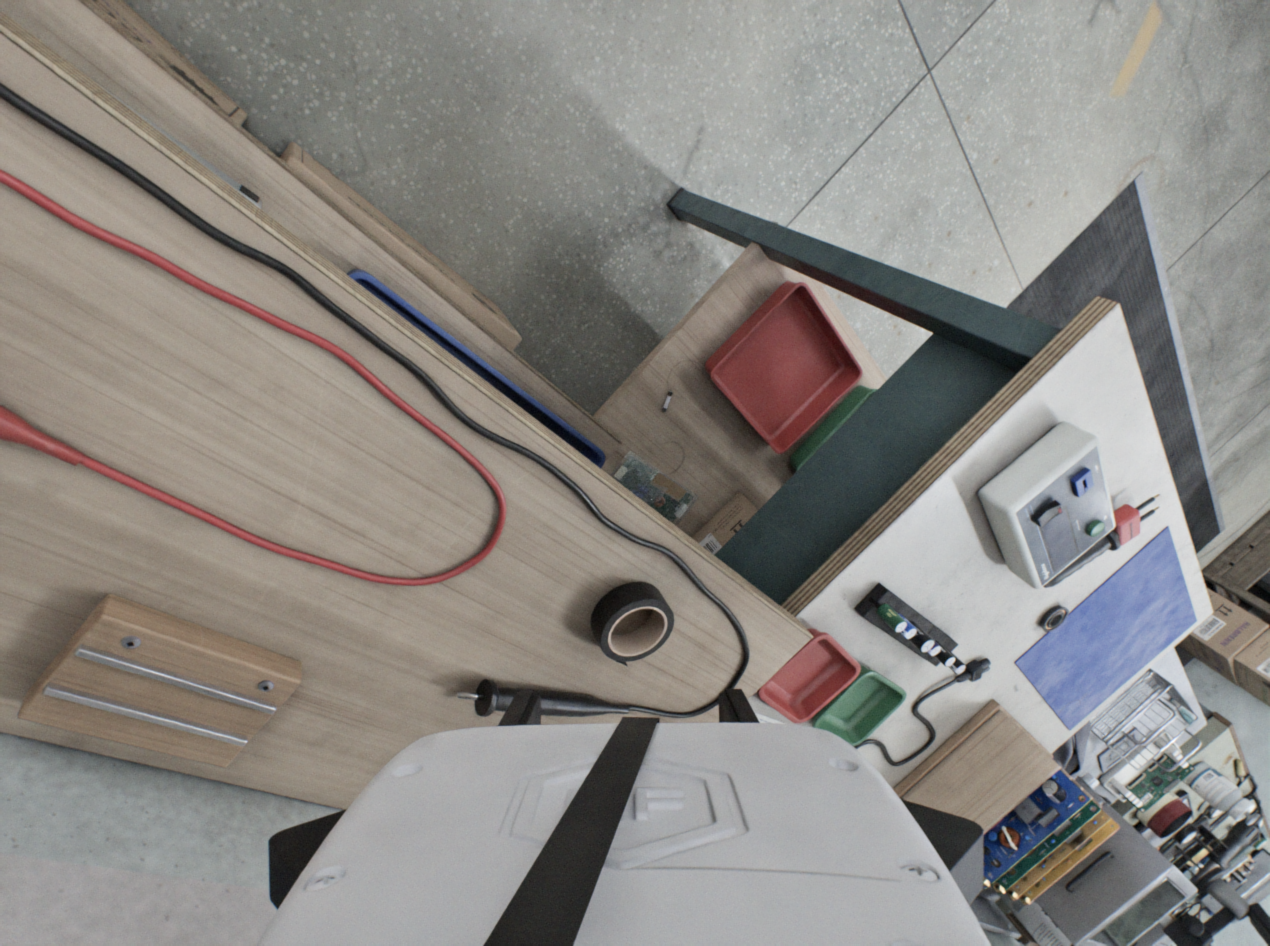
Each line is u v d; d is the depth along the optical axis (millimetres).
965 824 151
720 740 141
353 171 984
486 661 402
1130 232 1632
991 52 1263
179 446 279
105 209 233
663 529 402
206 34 853
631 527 392
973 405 646
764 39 1102
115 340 253
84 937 279
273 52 885
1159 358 1928
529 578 383
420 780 126
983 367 659
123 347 255
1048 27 1280
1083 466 567
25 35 212
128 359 257
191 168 236
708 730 147
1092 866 1027
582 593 403
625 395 994
